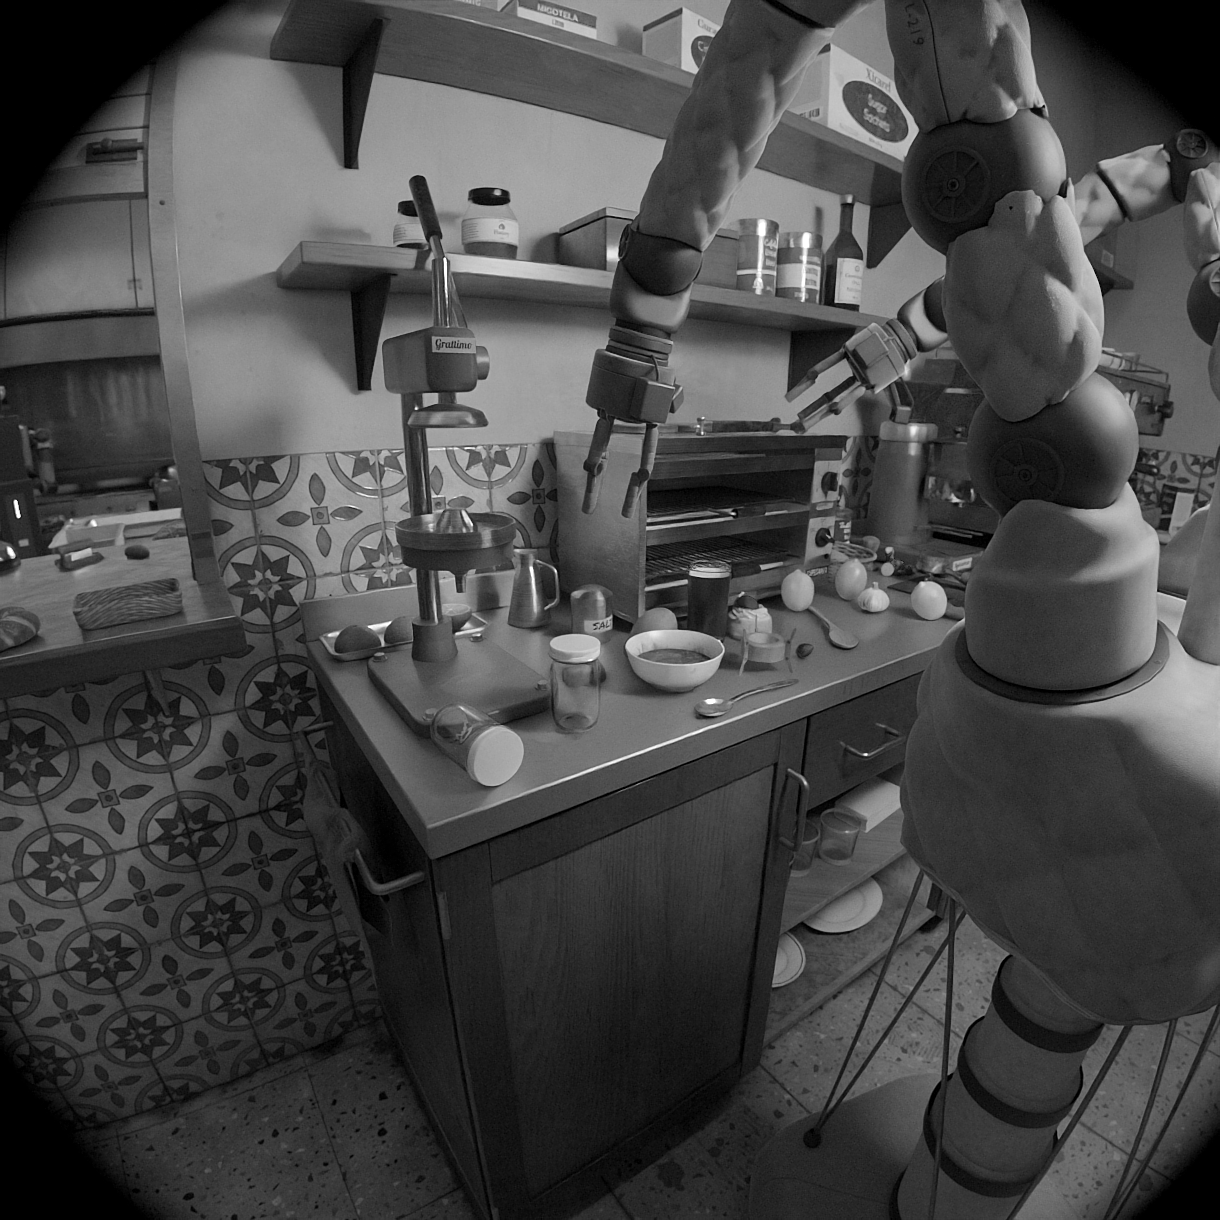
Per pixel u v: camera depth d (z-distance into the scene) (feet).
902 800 2.238
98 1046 3.374
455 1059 2.570
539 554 4.266
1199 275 1.964
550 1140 2.950
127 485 14.185
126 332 11.128
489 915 2.295
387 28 2.457
